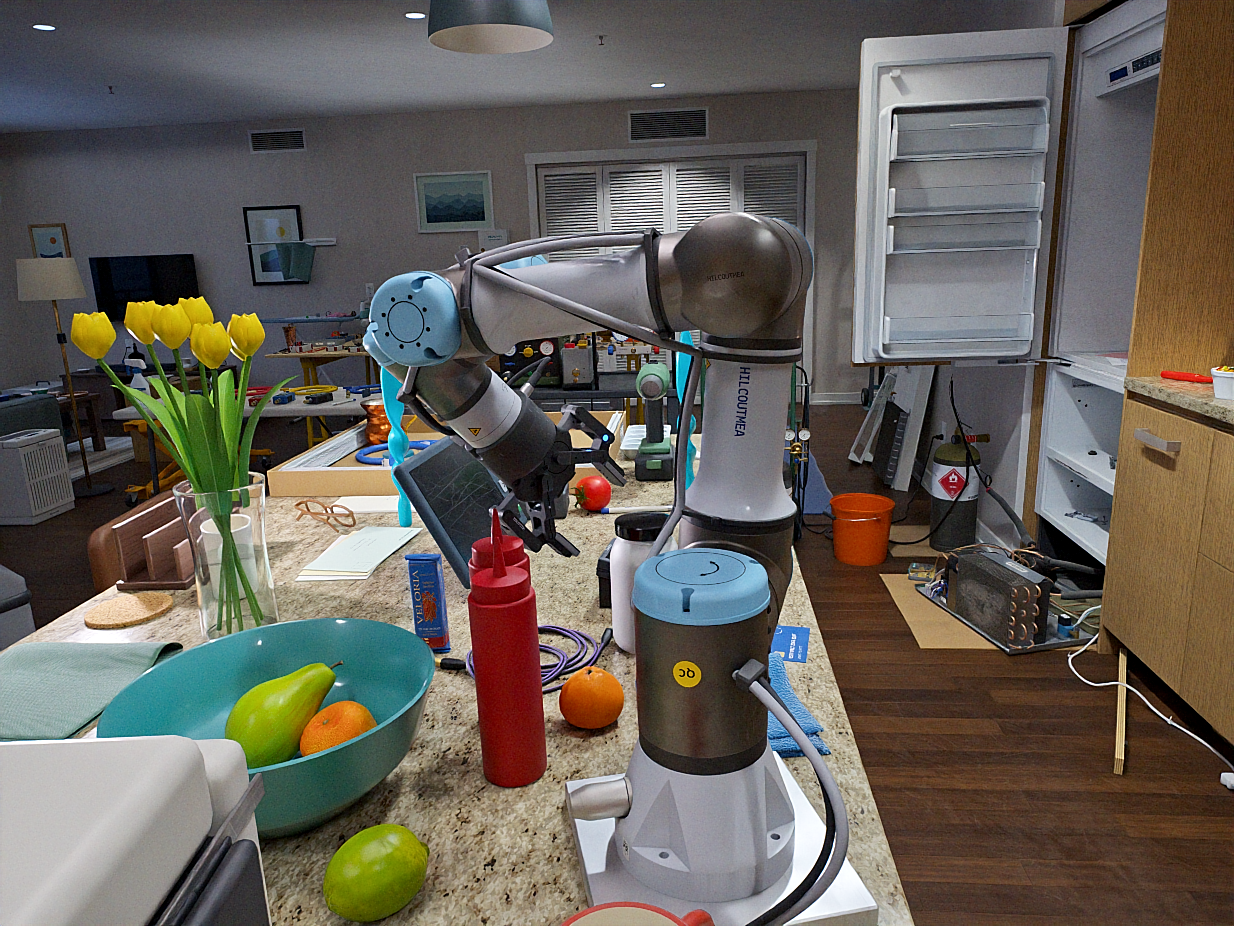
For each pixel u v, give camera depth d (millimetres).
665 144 6876
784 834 579
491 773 706
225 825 185
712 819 549
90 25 4181
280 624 795
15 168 7404
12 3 3797
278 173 7210
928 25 4613
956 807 2067
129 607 1092
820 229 6926
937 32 4444
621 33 4700
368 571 1190
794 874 573
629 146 6904
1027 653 2812
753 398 617
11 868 139
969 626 3013
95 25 4184
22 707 855
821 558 3722
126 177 7335
